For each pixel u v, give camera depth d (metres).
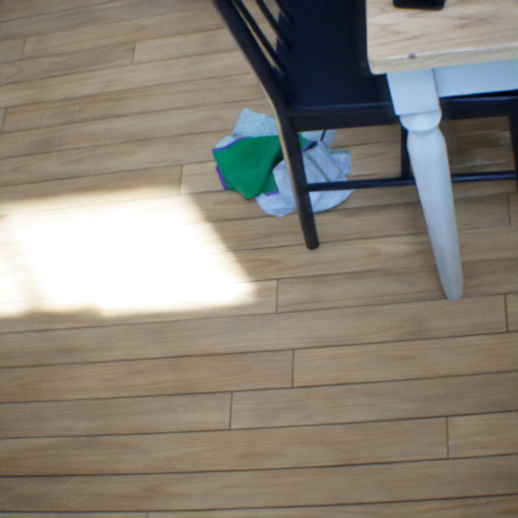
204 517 1.938
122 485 2.010
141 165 2.402
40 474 2.063
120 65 2.583
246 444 1.995
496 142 2.207
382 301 2.081
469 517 1.818
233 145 2.336
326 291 2.123
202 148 2.385
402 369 1.997
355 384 2.005
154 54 2.574
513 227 2.094
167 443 2.034
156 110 2.477
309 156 2.257
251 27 1.716
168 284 2.221
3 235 2.397
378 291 2.095
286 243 2.203
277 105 1.780
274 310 2.129
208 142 2.390
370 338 2.046
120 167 2.415
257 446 1.987
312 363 2.049
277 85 1.748
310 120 1.822
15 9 2.797
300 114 1.797
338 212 2.211
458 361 1.977
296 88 1.808
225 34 2.551
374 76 1.782
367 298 2.092
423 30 1.419
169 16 2.631
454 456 1.883
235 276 2.191
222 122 2.410
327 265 2.152
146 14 2.656
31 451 2.094
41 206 2.413
